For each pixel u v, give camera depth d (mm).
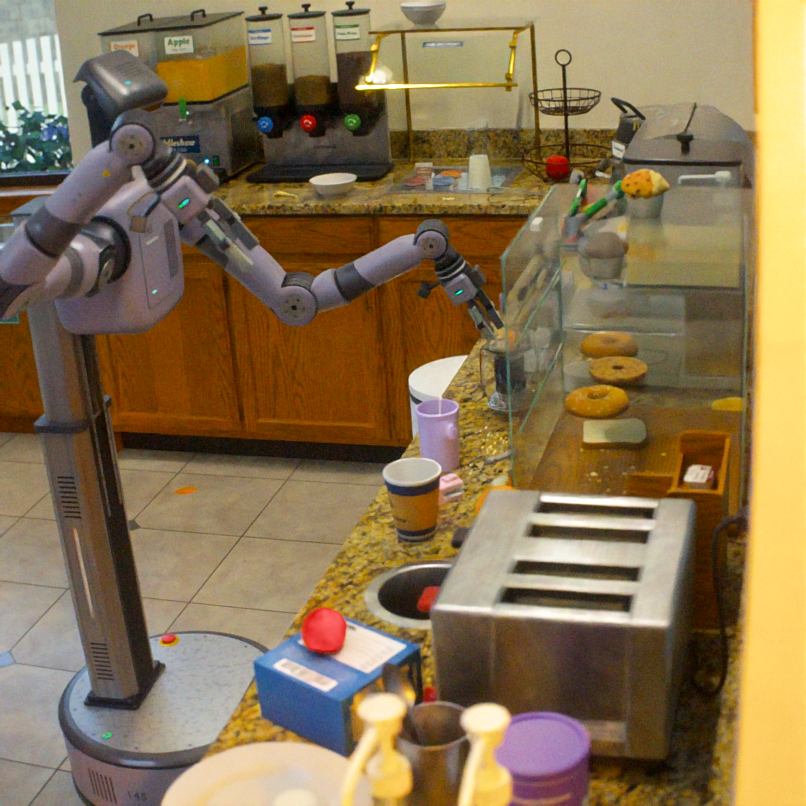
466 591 1509
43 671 3479
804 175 646
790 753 779
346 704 1563
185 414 4586
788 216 657
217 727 2771
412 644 1657
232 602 3764
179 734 2753
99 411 2682
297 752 1500
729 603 1842
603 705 1472
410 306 4198
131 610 2843
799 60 625
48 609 3783
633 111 3667
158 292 2486
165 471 4611
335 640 1632
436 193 4141
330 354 4335
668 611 1436
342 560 2044
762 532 728
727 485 1837
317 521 4189
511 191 4103
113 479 2752
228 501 4362
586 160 4444
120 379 4602
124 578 2808
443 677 1516
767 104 638
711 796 1463
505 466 2308
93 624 2787
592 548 1579
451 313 4166
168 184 1862
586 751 1302
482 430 2454
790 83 630
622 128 3749
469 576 1540
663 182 2070
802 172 646
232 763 1489
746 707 774
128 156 1830
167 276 2522
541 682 1482
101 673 2835
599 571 1551
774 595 741
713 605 1769
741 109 4277
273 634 3593
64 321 2461
